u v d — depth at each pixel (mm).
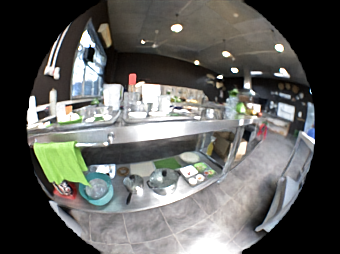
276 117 2699
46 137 120
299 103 1662
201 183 694
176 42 3209
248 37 1446
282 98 3009
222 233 305
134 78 599
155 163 973
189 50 3917
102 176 578
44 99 281
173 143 1906
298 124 1924
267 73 3247
